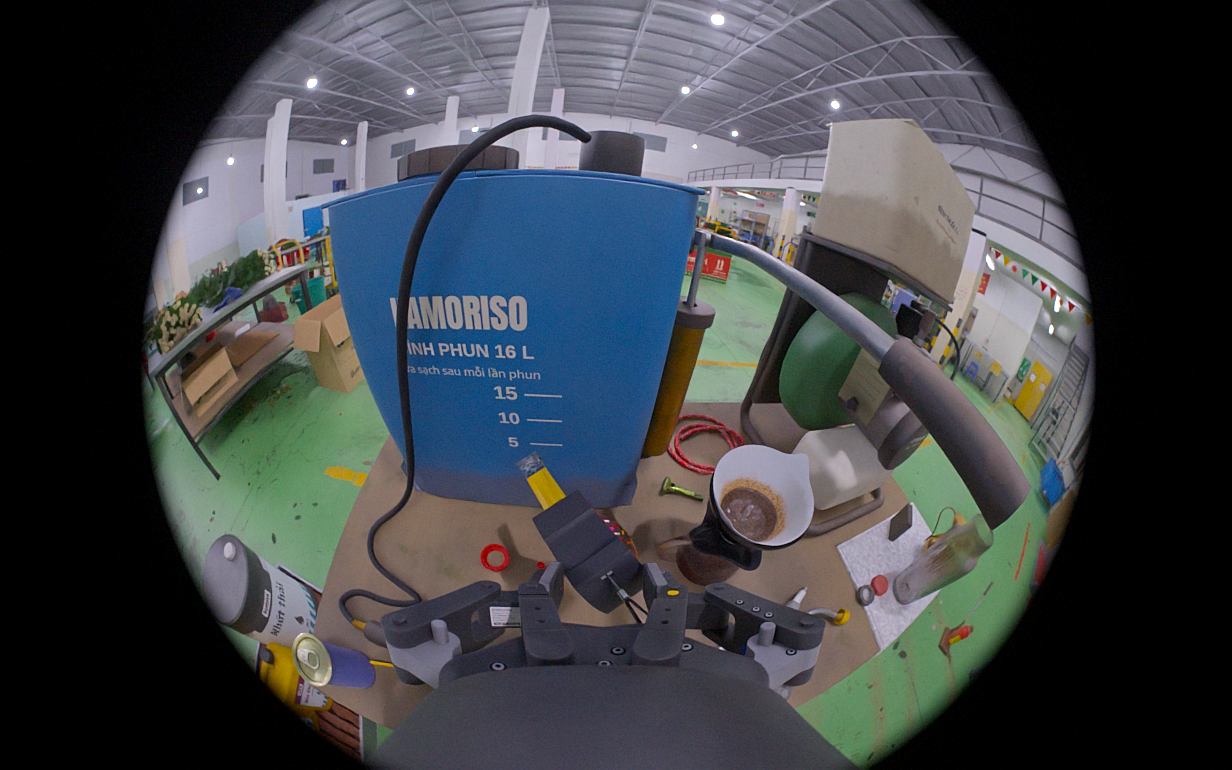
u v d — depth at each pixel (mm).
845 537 333
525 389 253
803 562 307
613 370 251
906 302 3952
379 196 140
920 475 1180
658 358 257
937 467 1222
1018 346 1881
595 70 8235
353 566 207
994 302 2550
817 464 367
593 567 131
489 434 280
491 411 263
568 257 194
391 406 248
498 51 5887
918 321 344
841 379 384
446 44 4463
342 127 7525
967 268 2101
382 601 183
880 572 255
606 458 317
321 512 665
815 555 314
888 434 285
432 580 241
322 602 138
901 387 89
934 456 1329
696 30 4578
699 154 15902
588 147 200
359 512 277
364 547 238
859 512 353
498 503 359
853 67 3335
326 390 1255
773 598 265
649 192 173
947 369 3459
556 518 165
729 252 250
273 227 4391
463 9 2800
